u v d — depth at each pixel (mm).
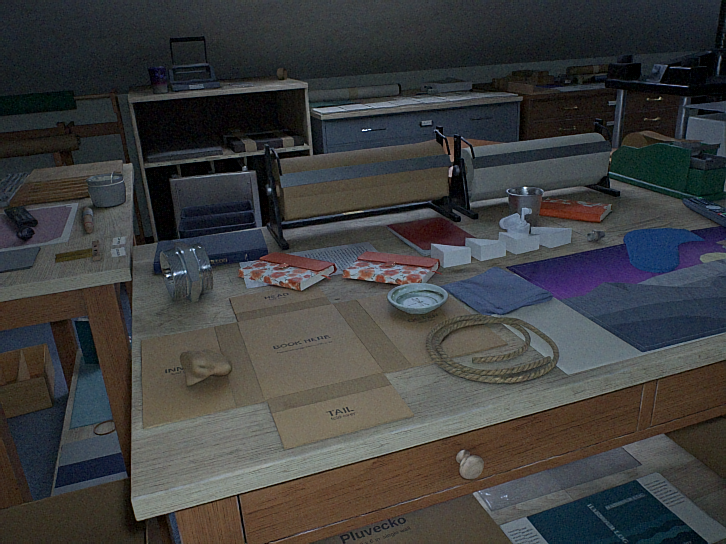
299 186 1265
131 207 1687
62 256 1307
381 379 786
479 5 3683
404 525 1331
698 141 1459
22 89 3440
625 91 2252
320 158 1300
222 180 3088
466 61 4340
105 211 1641
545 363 805
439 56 4181
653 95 3935
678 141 1484
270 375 809
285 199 1263
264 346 885
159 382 806
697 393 917
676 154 1470
